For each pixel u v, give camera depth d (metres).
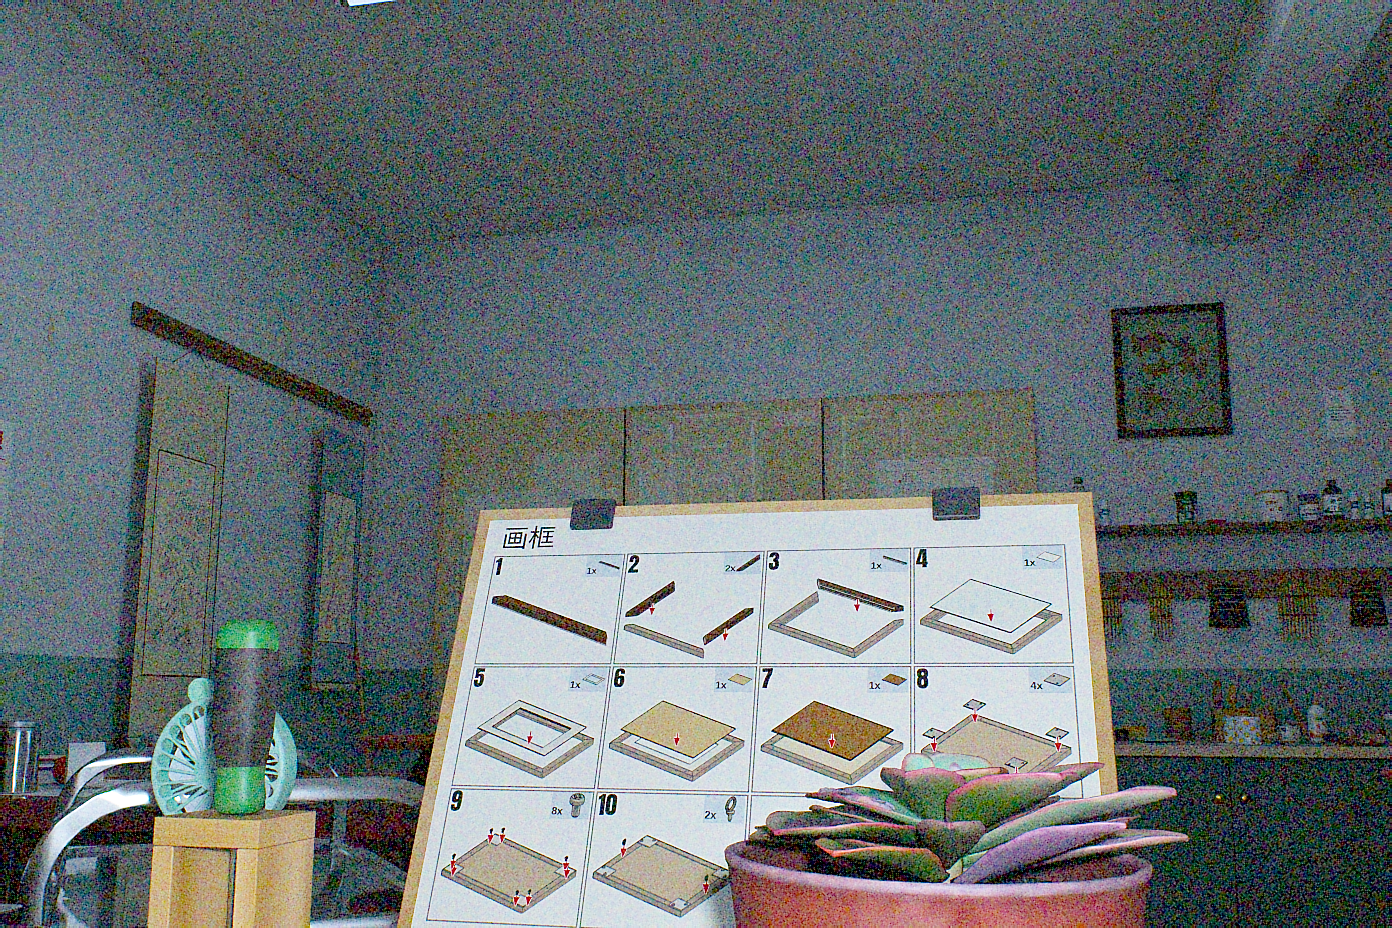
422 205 5.123
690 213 5.198
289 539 4.721
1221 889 3.912
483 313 5.398
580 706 0.847
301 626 4.783
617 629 0.872
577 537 0.918
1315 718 4.304
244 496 4.441
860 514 0.880
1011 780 0.395
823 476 4.950
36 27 3.511
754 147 4.567
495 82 4.087
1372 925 3.809
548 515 0.934
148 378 3.944
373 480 5.383
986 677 0.799
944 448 4.806
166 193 4.063
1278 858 3.898
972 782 0.404
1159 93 4.138
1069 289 4.857
